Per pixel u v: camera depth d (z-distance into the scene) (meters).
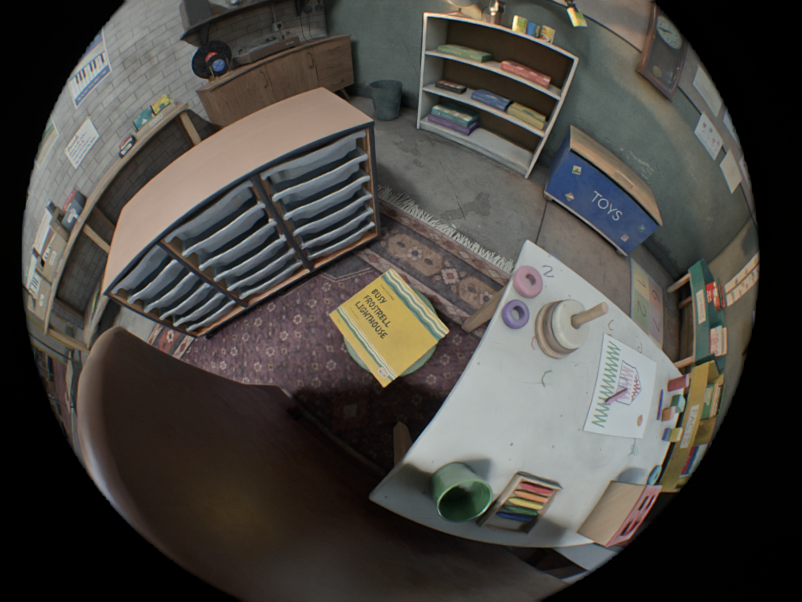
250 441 0.216
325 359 0.816
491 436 0.262
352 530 0.141
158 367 0.158
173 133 0.974
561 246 1.068
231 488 0.098
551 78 0.890
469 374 0.316
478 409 0.287
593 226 1.083
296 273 0.910
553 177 1.092
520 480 0.208
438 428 0.276
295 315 0.901
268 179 0.593
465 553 0.132
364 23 1.236
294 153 0.487
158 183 0.489
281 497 0.139
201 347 0.800
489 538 0.149
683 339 0.604
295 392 0.745
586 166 0.881
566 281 0.387
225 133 0.583
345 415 0.711
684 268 0.757
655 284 0.905
